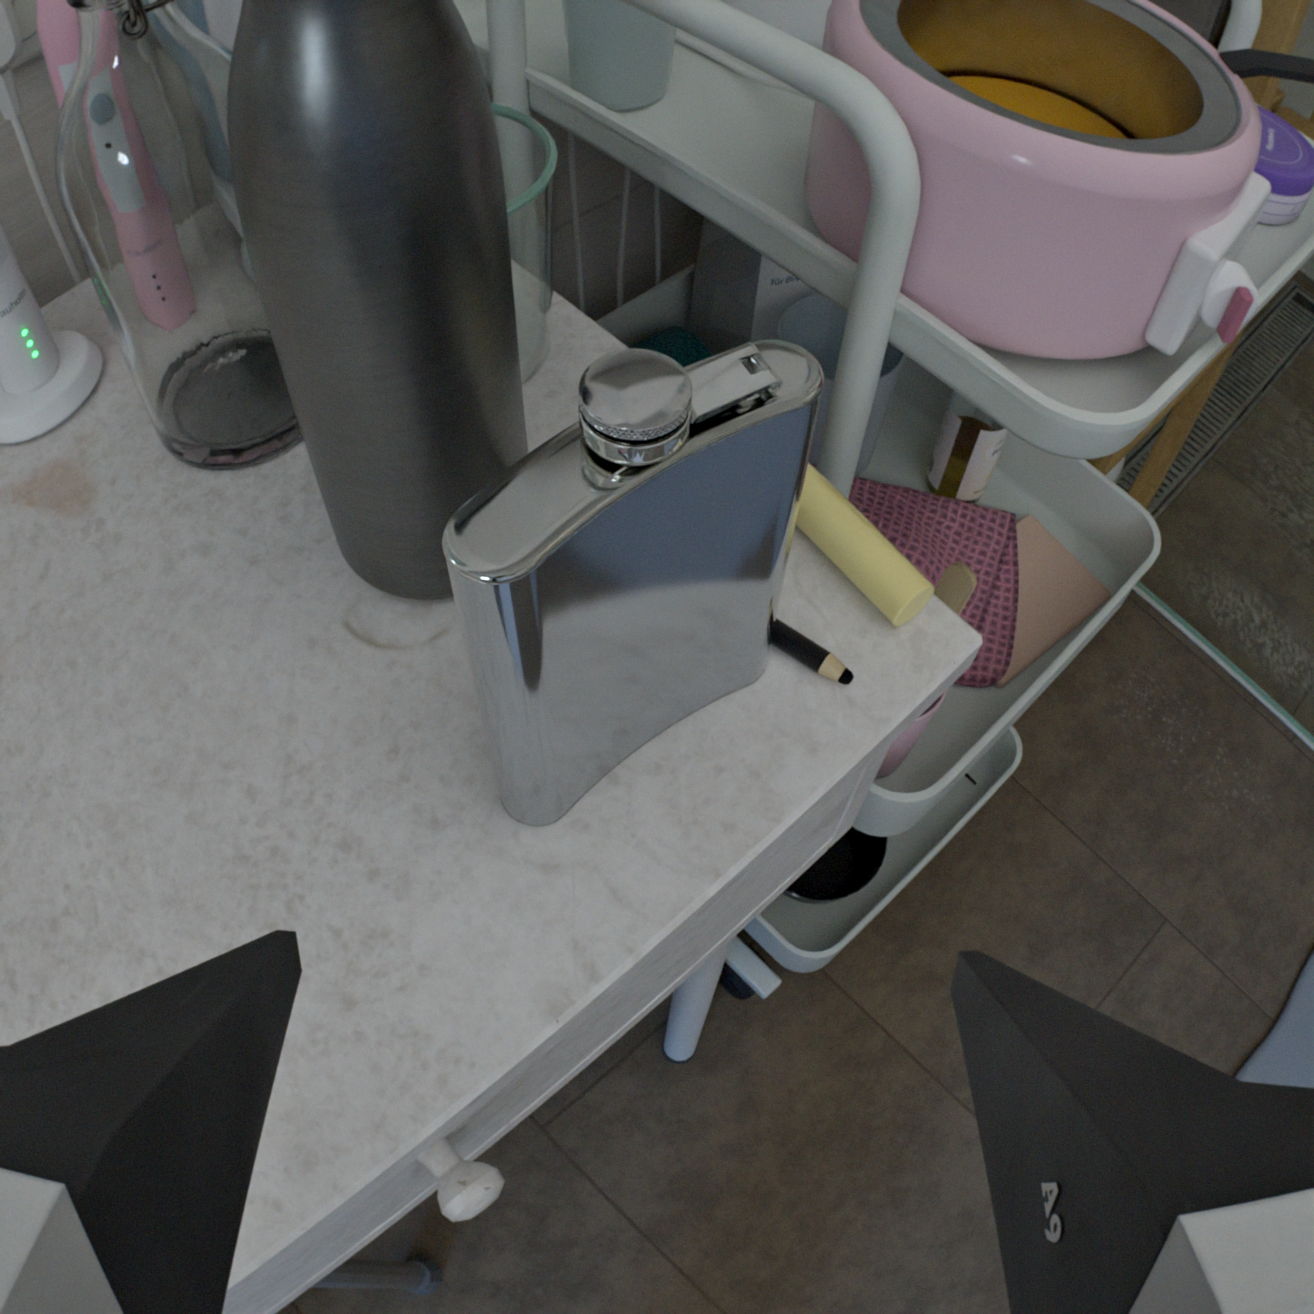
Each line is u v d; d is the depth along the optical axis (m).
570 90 0.427
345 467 0.303
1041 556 0.748
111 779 0.325
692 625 0.295
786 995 1.042
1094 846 1.125
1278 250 0.434
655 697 0.315
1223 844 1.125
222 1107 0.098
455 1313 0.871
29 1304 0.056
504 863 0.317
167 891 0.307
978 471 0.739
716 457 0.240
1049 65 0.401
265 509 0.380
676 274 0.805
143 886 0.307
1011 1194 0.100
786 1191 0.942
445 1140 0.353
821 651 0.347
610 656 0.276
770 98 0.467
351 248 0.235
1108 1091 0.088
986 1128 0.111
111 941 0.298
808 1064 1.006
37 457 0.392
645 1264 0.903
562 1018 0.295
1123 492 0.712
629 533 0.240
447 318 0.263
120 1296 0.070
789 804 0.329
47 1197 0.063
